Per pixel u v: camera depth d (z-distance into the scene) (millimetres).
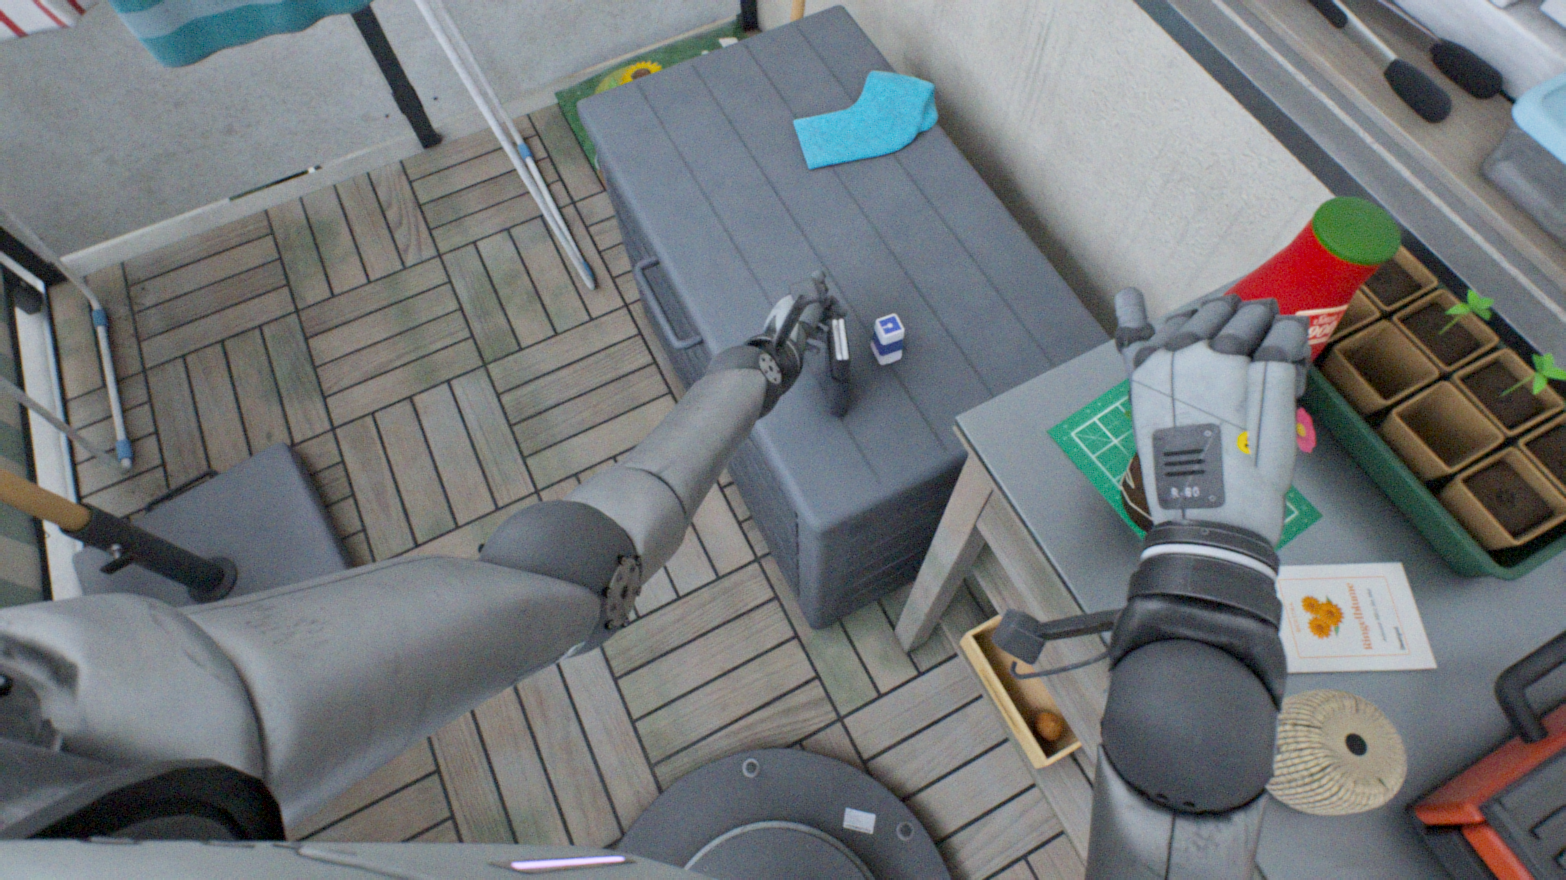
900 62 1536
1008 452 714
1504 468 647
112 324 1734
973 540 914
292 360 1691
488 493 1560
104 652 235
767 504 1248
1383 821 587
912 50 1480
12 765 176
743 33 1987
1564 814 509
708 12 1995
